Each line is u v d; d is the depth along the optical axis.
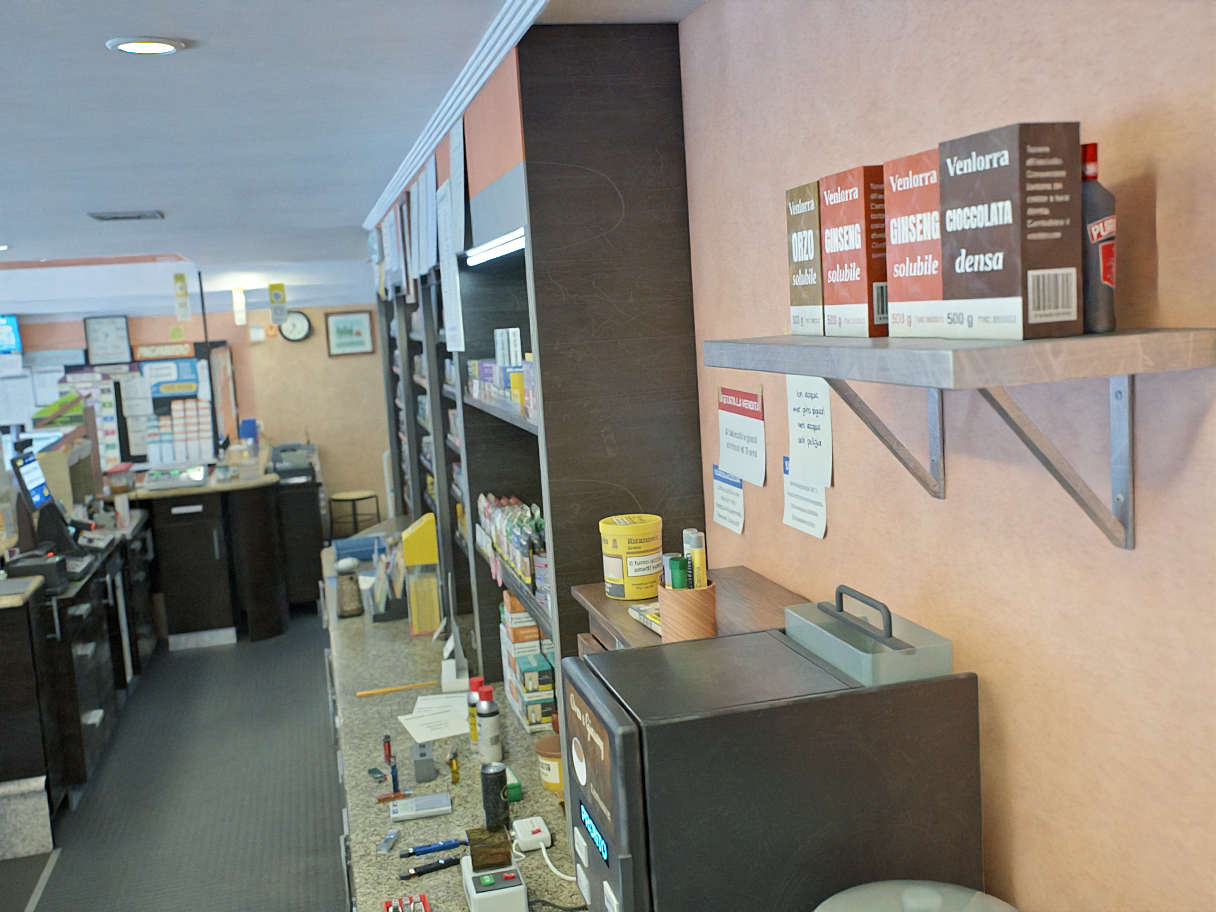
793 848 1.220
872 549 1.566
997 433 1.258
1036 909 1.273
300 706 5.821
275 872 4.074
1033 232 0.943
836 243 1.244
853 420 1.585
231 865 4.150
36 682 4.344
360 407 9.897
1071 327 0.964
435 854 2.296
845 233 1.221
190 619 6.965
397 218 4.540
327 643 6.933
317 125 2.960
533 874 2.188
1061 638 1.183
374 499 10.003
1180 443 0.997
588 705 1.269
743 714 1.191
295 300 9.682
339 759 3.067
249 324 9.613
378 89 2.549
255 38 2.035
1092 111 1.066
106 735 5.204
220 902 3.889
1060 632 1.183
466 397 3.175
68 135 2.885
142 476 9.530
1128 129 1.023
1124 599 1.085
